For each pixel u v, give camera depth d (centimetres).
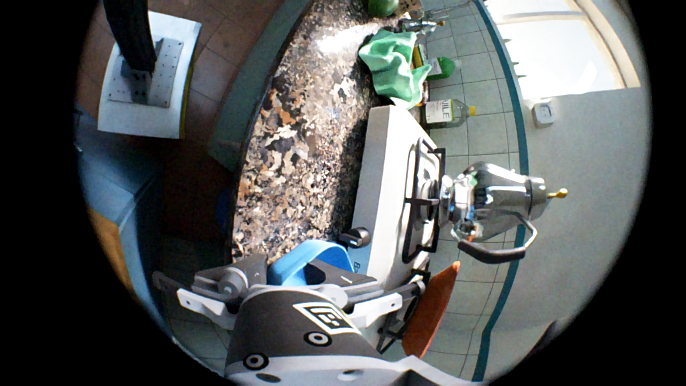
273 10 103.8
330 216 20.8
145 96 19.9
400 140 25.4
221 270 6.1
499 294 24.9
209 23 66.2
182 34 29.5
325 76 22.7
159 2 33.8
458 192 24.5
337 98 24.3
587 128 25.9
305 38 20.1
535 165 38.0
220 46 74.3
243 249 10.9
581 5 30.9
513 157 43.6
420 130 32.6
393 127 25.6
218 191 68.6
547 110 37.7
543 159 36.6
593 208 15.0
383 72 31.8
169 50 26.1
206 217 58.8
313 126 20.4
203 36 64.4
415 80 35.4
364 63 31.0
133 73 14.8
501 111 51.3
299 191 17.6
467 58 66.9
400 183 23.3
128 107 15.9
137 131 18.6
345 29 27.1
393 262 20.1
